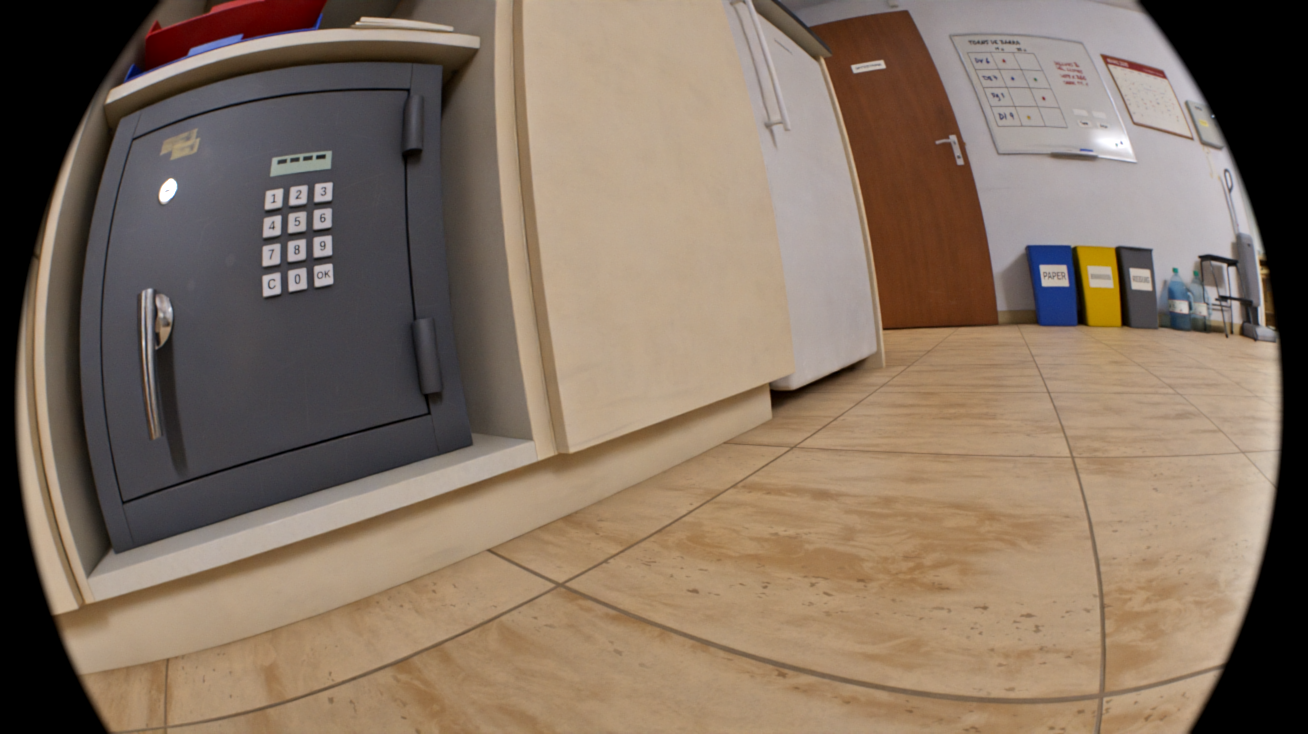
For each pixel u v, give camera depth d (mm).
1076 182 1539
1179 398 345
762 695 191
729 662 221
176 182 172
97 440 126
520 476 428
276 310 277
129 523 151
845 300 928
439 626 276
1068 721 87
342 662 222
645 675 220
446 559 370
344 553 302
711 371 552
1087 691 95
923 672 172
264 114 229
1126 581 142
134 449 167
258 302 264
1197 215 708
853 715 161
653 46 479
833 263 886
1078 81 1166
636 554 366
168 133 142
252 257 255
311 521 260
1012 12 1268
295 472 291
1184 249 937
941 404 669
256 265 259
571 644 254
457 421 402
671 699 199
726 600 282
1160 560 129
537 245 382
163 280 185
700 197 540
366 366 341
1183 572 97
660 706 195
